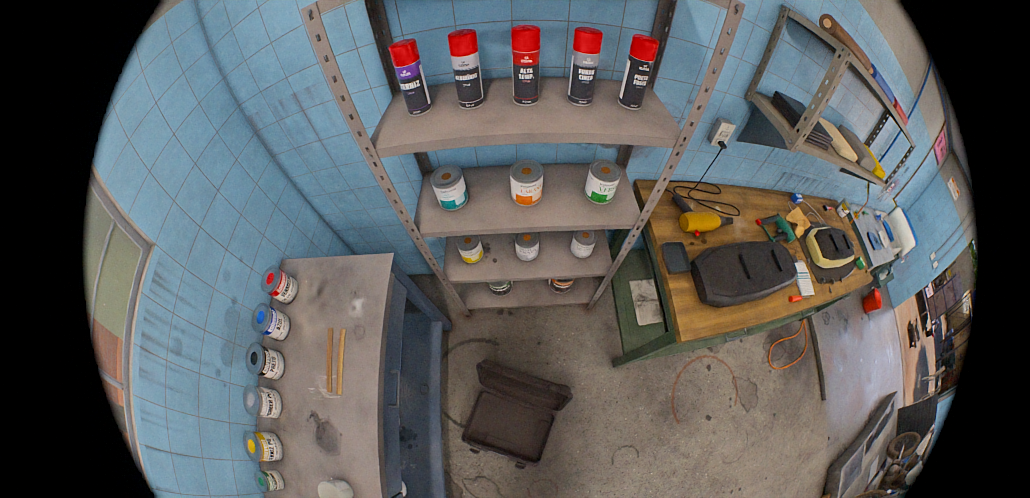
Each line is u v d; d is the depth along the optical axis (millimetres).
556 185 985
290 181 926
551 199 953
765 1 362
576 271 1263
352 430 609
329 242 1262
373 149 557
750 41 512
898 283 1400
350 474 534
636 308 1484
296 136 748
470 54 497
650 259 1187
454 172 862
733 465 1148
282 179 869
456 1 490
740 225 1029
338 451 567
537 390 1330
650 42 466
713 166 1049
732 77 652
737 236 1000
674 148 607
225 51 316
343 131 792
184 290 353
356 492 506
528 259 1279
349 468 544
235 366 531
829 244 887
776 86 629
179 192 323
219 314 505
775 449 1133
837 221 1089
